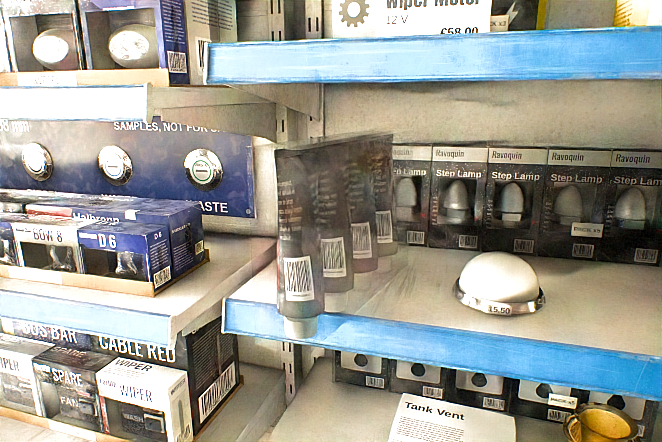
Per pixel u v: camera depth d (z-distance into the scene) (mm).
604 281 619
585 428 664
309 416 786
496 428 669
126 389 734
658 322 509
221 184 920
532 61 402
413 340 504
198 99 607
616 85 697
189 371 760
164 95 541
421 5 492
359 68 446
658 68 375
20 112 570
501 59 409
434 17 492
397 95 795
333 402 821
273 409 947
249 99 741
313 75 460
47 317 649
